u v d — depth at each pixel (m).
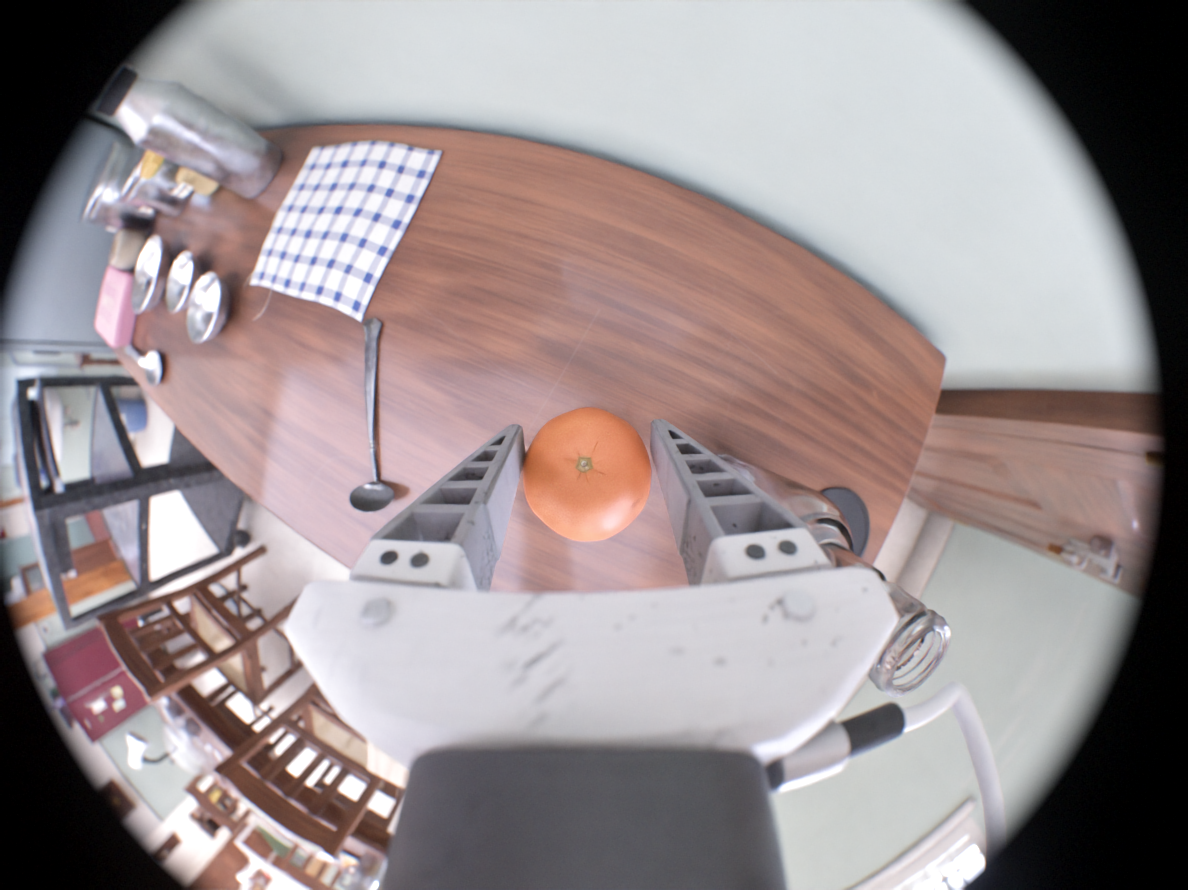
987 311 0.163
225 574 1.049
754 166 0.202
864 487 0.262
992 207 0.091
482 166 0.259
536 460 0.136
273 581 1.330
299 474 0.305
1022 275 0.106
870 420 0.255
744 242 0.250
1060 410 0.138
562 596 0.054
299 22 0.106
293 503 0.310
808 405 0.260
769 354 0.259
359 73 0.188
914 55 0.052
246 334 0.296
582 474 0.130
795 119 0.139
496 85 0.201
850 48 0.072
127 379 0.718
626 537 0.283
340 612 0.050
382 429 0.291
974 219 0.109
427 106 0.242
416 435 0.289
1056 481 0.195
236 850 1.695
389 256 0.272
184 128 0.128
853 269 0.251
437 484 0.103
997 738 0.329
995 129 0.051
